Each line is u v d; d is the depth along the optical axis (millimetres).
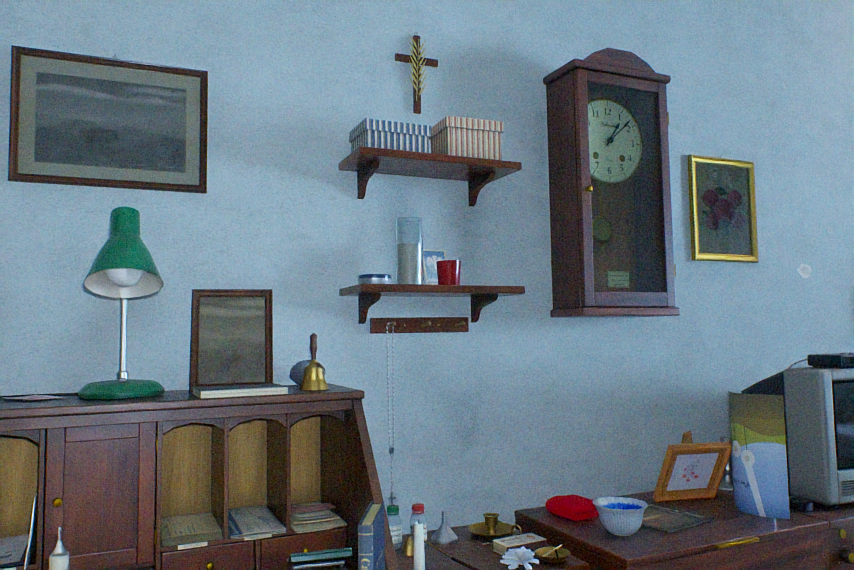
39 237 1375
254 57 1581
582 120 1772
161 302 1459
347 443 1374
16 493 1313
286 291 1571
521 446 1793
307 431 1550
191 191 1487
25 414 1120
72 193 1405
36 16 1403
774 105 2289
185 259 1486
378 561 980
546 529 1617
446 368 1722
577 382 1881
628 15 2056
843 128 2427
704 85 2163
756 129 2245
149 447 1229
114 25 1463
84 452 1189
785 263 2253
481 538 1583
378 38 1713
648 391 1980
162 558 1225
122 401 1209
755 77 2262
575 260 1772
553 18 1941
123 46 1467
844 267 2373
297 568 1195
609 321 1941
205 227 1508
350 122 1666
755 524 1588
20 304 1353
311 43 1640
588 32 1988
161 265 1465
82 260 1404
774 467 1647
